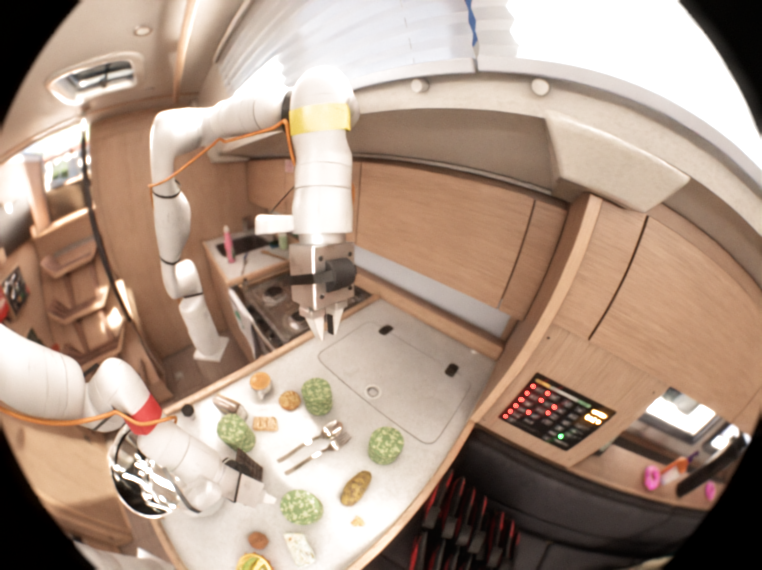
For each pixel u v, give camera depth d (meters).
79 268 0.623
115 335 0.806
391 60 0.225
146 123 0.707
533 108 0.174
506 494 0.443
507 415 0.464
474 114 0.271
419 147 0.524
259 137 0.657
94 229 0.520
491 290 0.616
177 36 0.225
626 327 0.229
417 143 0.498
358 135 0.554
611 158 0.141
